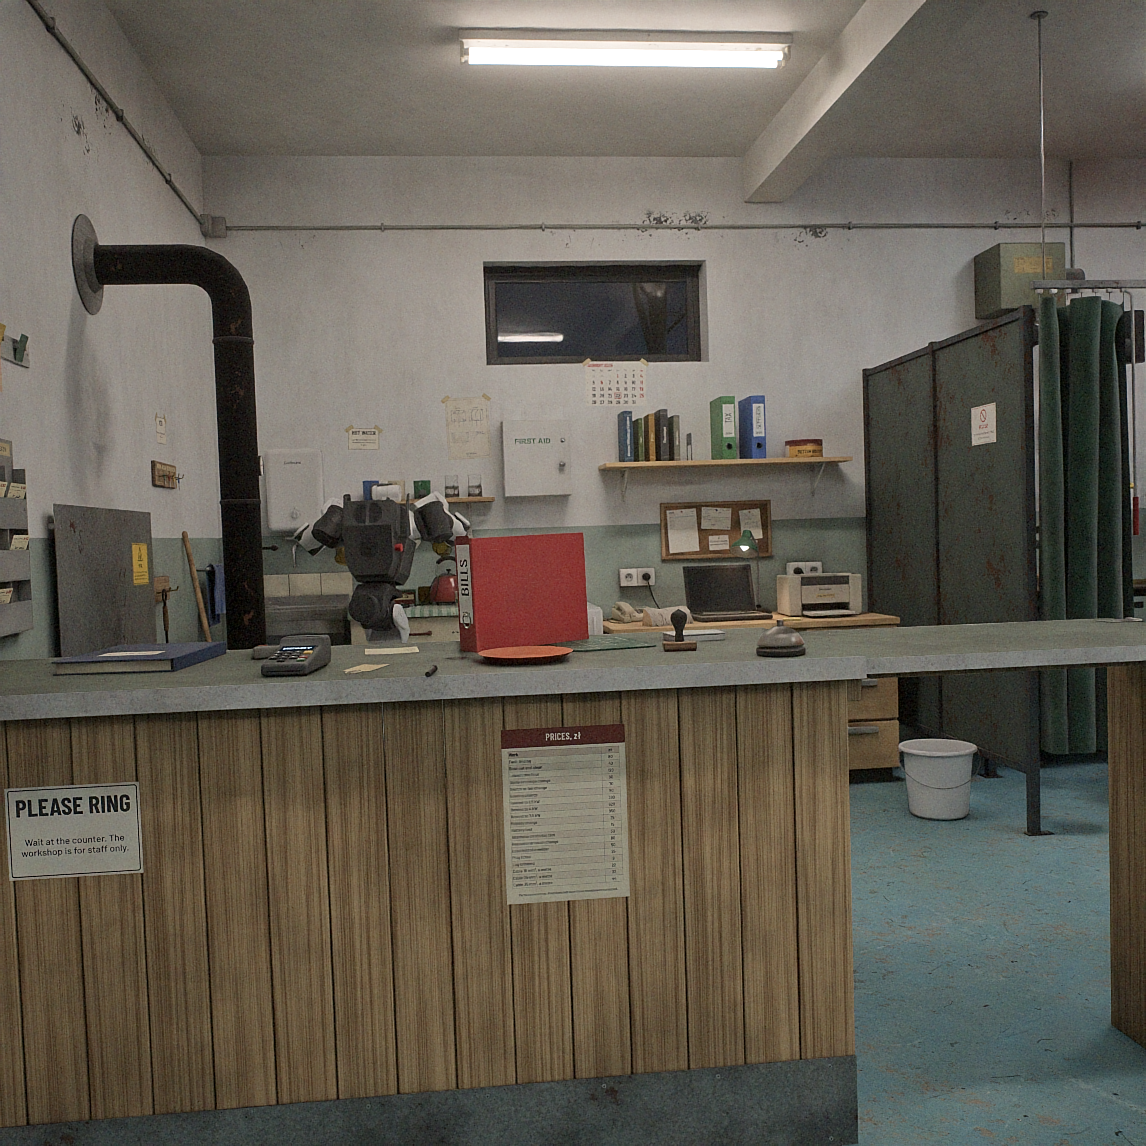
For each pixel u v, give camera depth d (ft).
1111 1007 8.464
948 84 15.394
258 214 17.357
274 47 13.551
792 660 6.186
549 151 17.577
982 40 14.011
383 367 17.651
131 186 13.130
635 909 6.313
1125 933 8.253
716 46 13.652
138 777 5.992
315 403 17.558
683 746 6.303
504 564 7.207
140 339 13.285
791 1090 6.438
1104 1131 7.010
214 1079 6.108
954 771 14.339
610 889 6.280
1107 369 13.319
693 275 18.694
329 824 6.105
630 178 17.962
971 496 14.951
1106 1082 7.618
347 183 17.486
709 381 18.224
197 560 15.927
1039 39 13.334
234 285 11.329
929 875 12.225
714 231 18.142
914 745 15.136
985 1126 7.119
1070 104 16.282
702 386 18.215
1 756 5.905
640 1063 6.350
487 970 6.230
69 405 10.629
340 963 6.140
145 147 13.607
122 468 12.331
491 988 6.236
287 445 17.535
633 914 6.313
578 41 13.387
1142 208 18.921
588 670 6.064
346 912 6.133
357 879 6.133
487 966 6.229
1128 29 13.820
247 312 11.425
